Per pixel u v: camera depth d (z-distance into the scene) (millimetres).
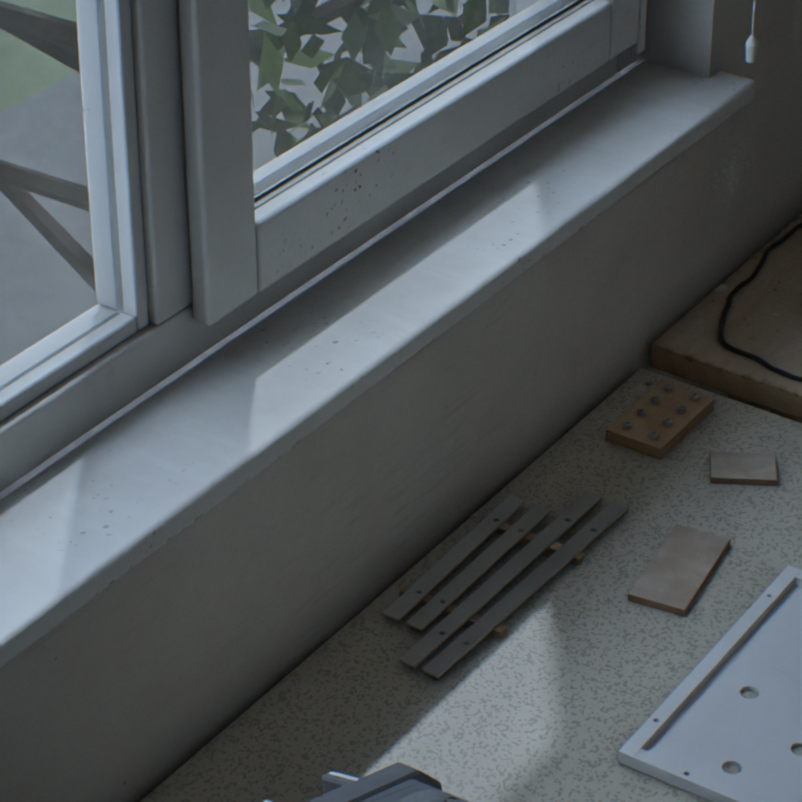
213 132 1864
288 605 2072
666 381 2489
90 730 1864
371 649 2119
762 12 2556
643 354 2561
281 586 2052
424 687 2072
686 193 2528
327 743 2006
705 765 1973
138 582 1858
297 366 1976
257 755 1992
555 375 2389
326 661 2104
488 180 2275
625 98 2440
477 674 2088
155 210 1868
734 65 2534
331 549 2107
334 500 2084
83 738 1859
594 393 2483
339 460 2070
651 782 1961
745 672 2081
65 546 1753
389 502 2172
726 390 2511
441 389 2190
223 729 2043
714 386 2518
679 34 2484
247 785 1959
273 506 1999
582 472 2366
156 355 1932
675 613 2163
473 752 1996
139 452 1863
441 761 1986
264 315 2098
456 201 2236
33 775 1814
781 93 2672
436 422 2202
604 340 2464
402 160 2125
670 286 2567
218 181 1891
